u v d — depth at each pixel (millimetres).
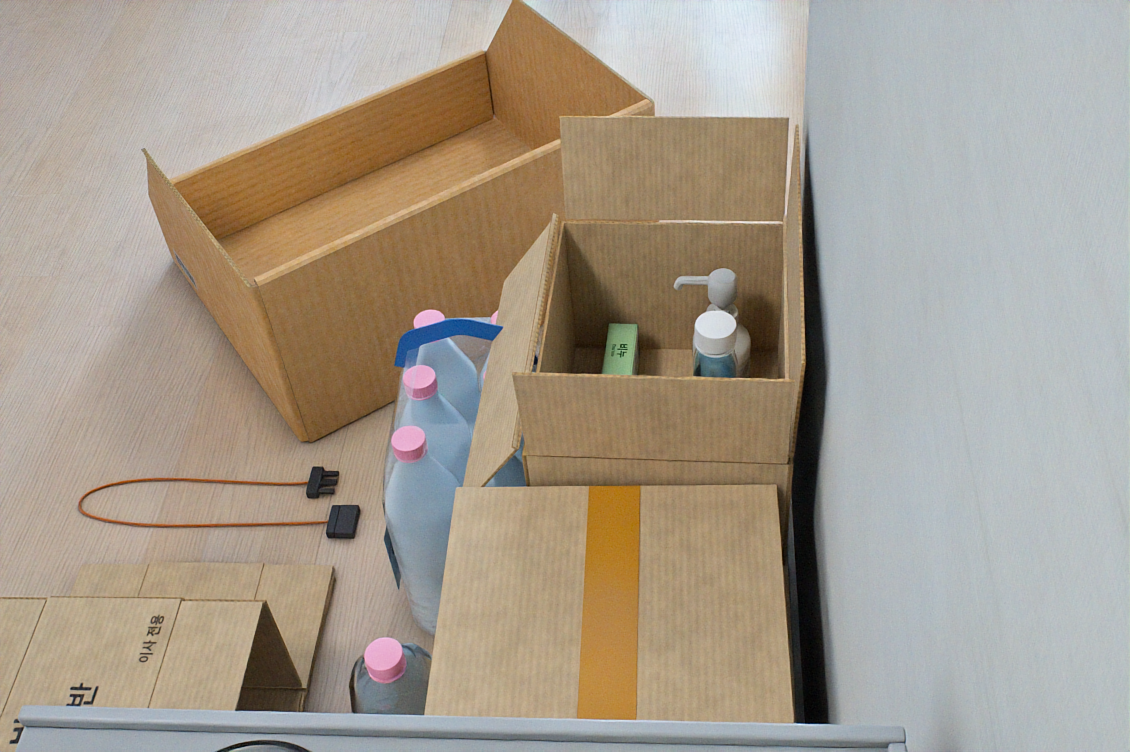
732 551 1170
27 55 2586
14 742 1293
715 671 1088
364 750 580
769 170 1396
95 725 593
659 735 566
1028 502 428
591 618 1132
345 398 1797
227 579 1645
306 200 2183
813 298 1274
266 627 1432
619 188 1428
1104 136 344
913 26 657
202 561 1689
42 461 1830
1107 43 341
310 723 582
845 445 988
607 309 1548
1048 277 401
